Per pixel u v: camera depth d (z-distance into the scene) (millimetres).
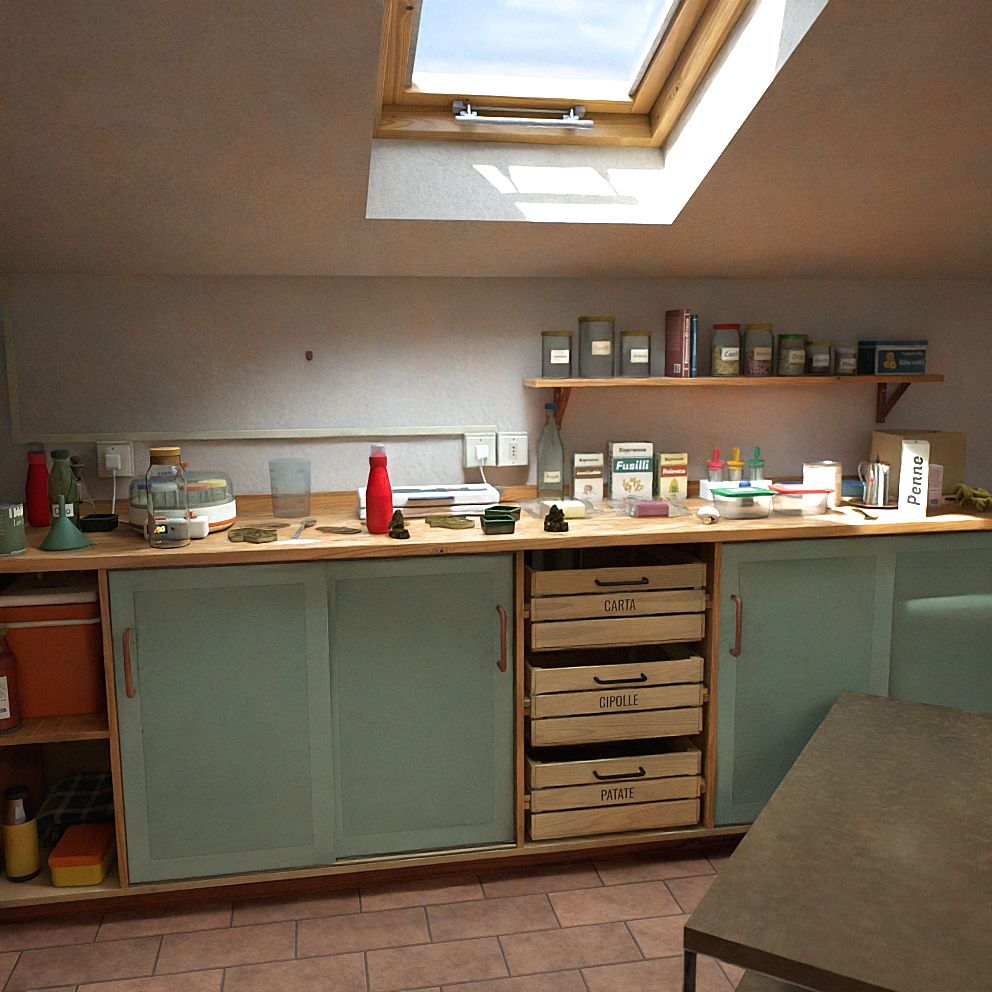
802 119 2070
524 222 2429
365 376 2703
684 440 2902
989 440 3090
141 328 2577
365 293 2669
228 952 2146
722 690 2456
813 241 2652
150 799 2230
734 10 2036
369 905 2324
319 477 2721
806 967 1388
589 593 2744
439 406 2753
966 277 2973
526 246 2559
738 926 1478
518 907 2312
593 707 2395
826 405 2970
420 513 2541
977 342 3031
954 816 1820
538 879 2434
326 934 2210
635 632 2386
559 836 2439
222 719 2233
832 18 1759
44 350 2541
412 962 2107
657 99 2439
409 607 2299
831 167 2273
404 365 2718
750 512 2601
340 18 1668
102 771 2692
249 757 2258
